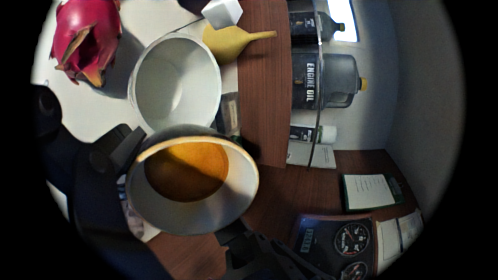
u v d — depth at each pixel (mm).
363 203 163
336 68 297
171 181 55
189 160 62
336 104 357
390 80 325
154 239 104
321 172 365
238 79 399
